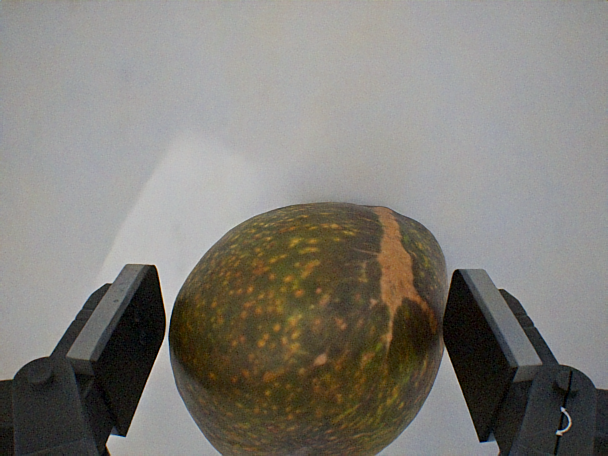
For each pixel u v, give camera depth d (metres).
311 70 0.164
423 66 0.162
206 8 0.164
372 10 0.162
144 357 0.093
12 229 0.170
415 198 0.165
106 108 0.167
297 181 0.166
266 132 0.165
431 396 0.168
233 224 0.167
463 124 0.163
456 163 0.164
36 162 0.169
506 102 0.162
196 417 0.093
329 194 0.166
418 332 0.098
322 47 0.163
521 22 0.160
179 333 0.094
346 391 0.083
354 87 0.164
